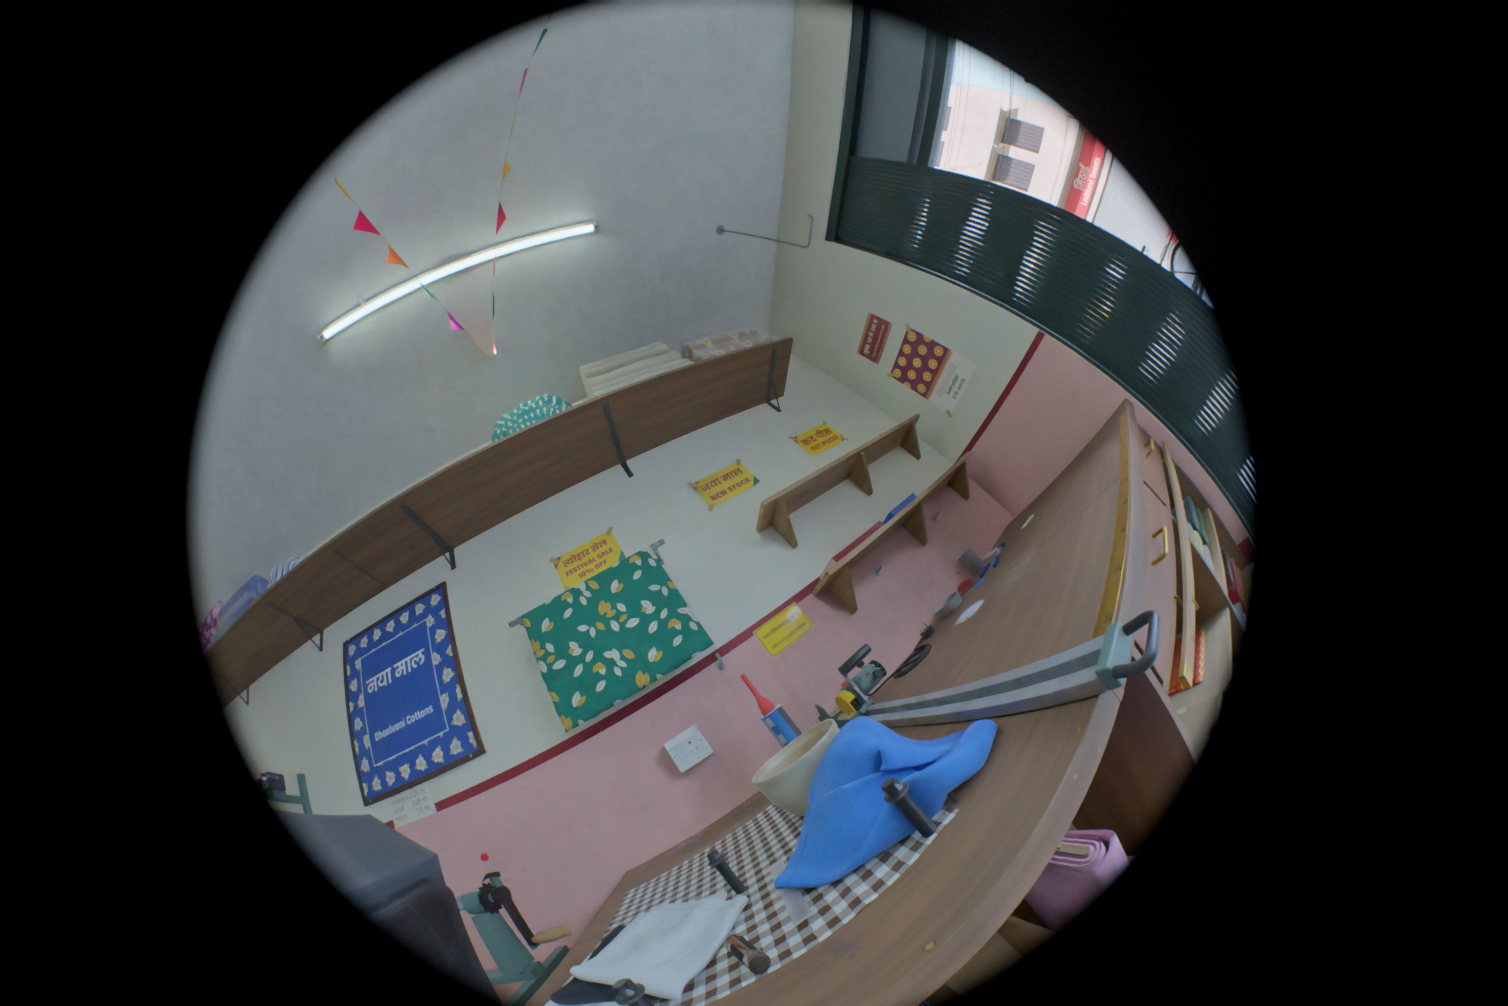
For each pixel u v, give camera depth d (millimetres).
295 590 630
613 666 780
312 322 561
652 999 104
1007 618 467
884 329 1348
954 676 469
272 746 429
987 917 77
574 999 94
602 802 639
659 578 939
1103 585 252
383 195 468
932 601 980
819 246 1358
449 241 752
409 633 846
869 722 344
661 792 666
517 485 1087
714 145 968
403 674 760
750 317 1876
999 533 1149
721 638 920
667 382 1182
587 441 1156
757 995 93
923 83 507
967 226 789
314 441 808
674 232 1238
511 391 1359
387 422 1031
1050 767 143
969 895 98
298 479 818
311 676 671
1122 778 194
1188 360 349
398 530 854
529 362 1319
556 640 813
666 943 174
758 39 553
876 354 1465
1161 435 522
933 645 744
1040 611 370
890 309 1265
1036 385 887
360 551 781
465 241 790
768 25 488
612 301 1346
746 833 449
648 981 117
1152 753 154
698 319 1692
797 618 954
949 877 125
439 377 1085
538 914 422
